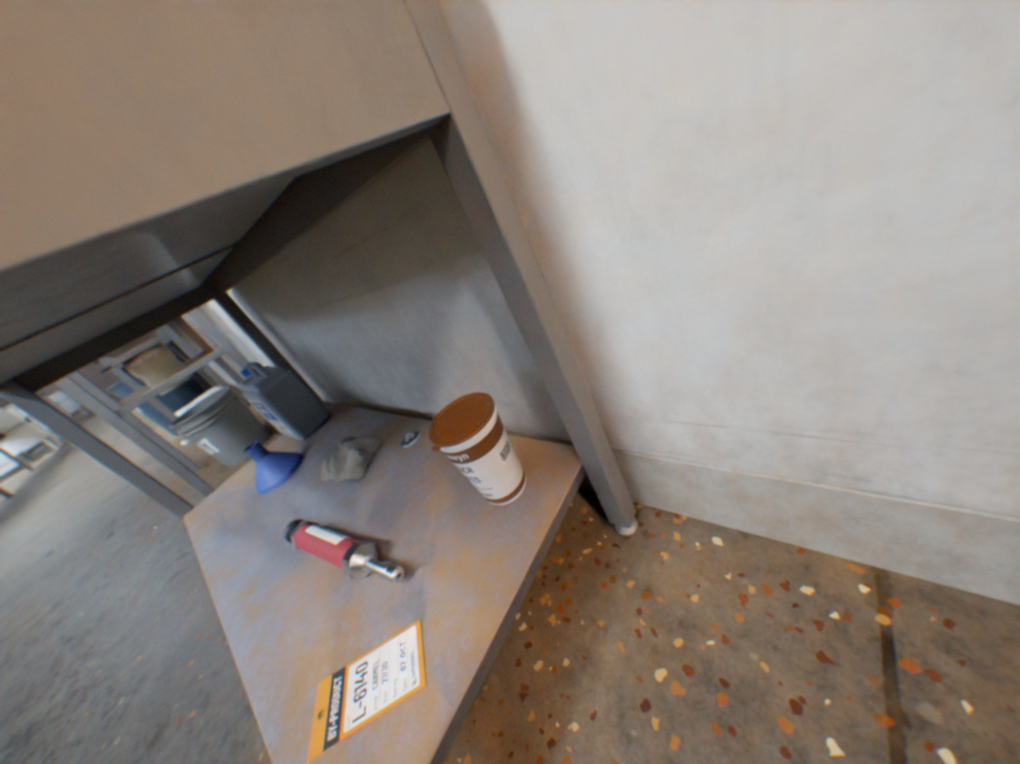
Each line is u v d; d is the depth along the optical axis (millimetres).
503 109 357
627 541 646
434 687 411
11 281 156
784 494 479
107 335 1002
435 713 390
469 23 325
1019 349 266
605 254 397
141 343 1582
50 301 417
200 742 702
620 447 610
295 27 221
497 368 660
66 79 155
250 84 204
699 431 489
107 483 2768
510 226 376
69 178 156
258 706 489
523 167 385
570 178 365
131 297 670
